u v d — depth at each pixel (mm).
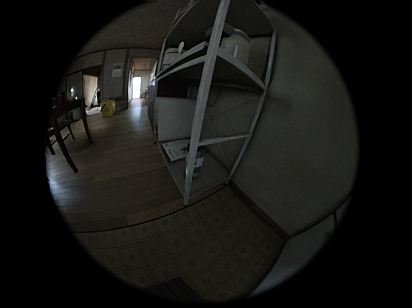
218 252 323
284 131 390
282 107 368
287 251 183
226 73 418
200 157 544
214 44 146
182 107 877
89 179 422
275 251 262
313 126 244
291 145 367
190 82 965
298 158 337
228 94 650
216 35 129
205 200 652
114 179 559
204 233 430
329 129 168
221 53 174
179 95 1085
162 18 544
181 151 791
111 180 538
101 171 552
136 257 189
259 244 344
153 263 197
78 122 1158
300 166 327
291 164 374
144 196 553
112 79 1699
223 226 483
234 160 735
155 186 657
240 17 154
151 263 193
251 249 322
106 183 493
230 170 745
